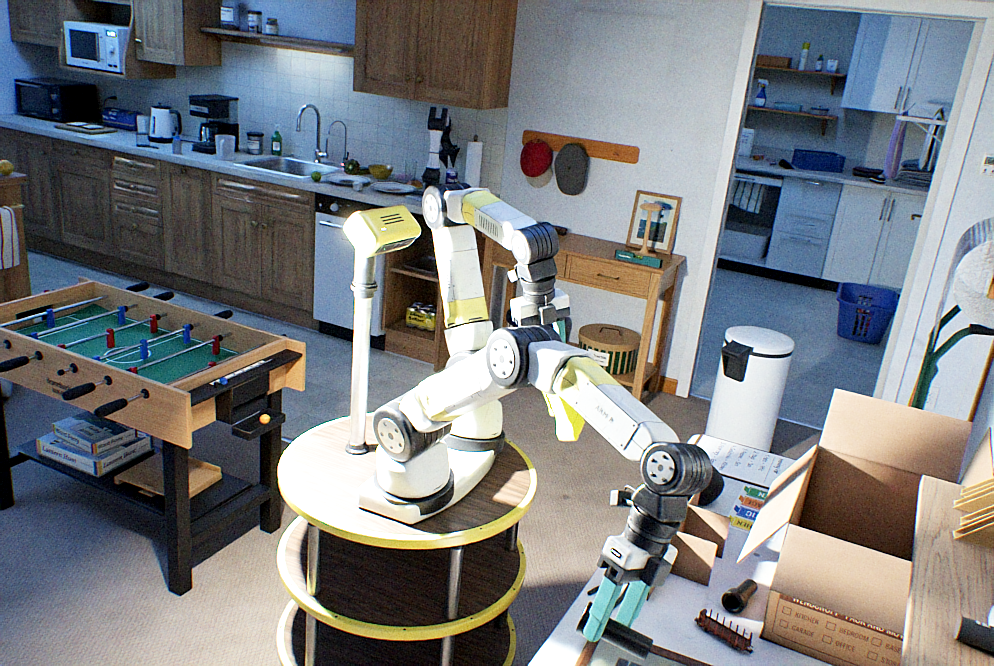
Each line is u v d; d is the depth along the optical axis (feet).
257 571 9.897
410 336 15.835
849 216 22.308
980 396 9.871
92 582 9.464
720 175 14.293
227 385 8.852
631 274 14.176
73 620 8.885
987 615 3.780
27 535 10.142
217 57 18.230
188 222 17.502
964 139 12.577
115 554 9.956
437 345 15.536
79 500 10.906
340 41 16.943
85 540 10.151
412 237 6.047
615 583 3.950
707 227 14.625
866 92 22.145
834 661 5.625
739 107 13.866
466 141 16.259
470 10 14.395
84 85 19.626
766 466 8.141
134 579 9.574
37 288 17.949
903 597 5.088
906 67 21.568
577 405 4.294
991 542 4.283
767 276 23.871
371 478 6.012
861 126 23.315
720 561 6.638
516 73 15.471
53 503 10.795
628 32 14.382
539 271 5.672
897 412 6.500
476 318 6.527
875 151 23.326
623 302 15.739
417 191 15.481
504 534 7.105
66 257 19.836
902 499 6.425
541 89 15.341
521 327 4.714
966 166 12.699
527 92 15.475
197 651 8.630
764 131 24.470
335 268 16.065
